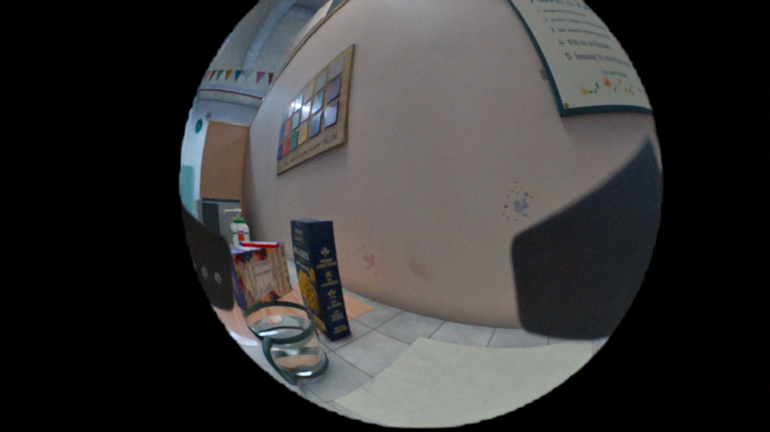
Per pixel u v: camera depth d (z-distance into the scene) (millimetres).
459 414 78
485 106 308
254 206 1217
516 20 267
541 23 231
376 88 452
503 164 290
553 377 87
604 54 163
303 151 626
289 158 706
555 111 244
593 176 211
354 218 465
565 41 211
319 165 572
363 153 458
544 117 255
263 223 1010
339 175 507
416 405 106
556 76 232
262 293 292
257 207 1134
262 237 1047
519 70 274
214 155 1325
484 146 307
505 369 154
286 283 397
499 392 108
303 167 641
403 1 437
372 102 455
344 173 495
